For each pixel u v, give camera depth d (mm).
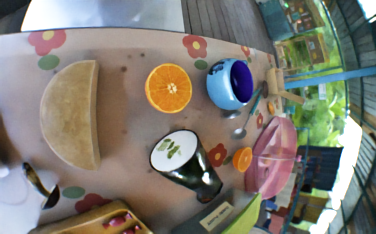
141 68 165
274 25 3184
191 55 231
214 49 279
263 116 408
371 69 395
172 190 148
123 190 100
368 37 810
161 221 111
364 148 891
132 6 289
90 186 72
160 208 122
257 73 418
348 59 1741
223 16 1777
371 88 913
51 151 53
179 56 213
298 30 2958
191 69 226
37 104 53
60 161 58
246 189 276
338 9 1518
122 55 147
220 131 248
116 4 253
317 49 2535
